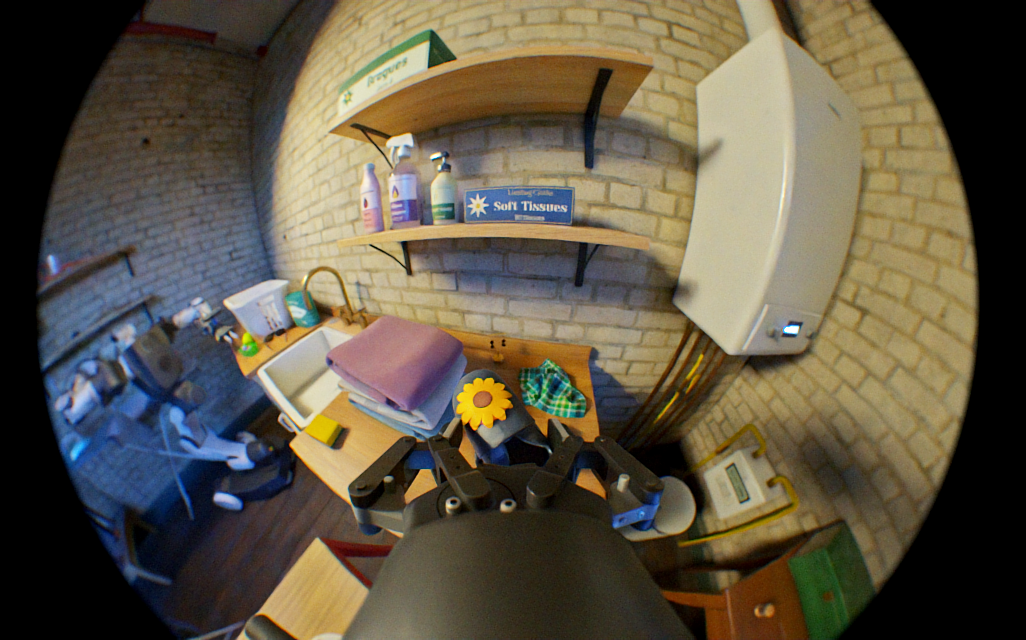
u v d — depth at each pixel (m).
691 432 0.718
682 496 0.378
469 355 0.661
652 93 0.251
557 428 0.119
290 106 0.363
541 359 0.643
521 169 0.438
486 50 0.276
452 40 0.260
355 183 0.536
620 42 0.193
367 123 0.294
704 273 0.332
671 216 0.392
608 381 0.678
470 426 0.132
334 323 0.819
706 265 0.323
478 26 0.229
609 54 0.133
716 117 0.177
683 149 0.298
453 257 0.591
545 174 0.433
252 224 0.748
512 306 0.624
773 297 0.162
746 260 0.203
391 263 0.653
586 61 0.156
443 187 0.370
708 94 0.164
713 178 0.254
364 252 0.664
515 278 0.577
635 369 0.626
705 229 0.316
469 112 0.345
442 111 0.325
